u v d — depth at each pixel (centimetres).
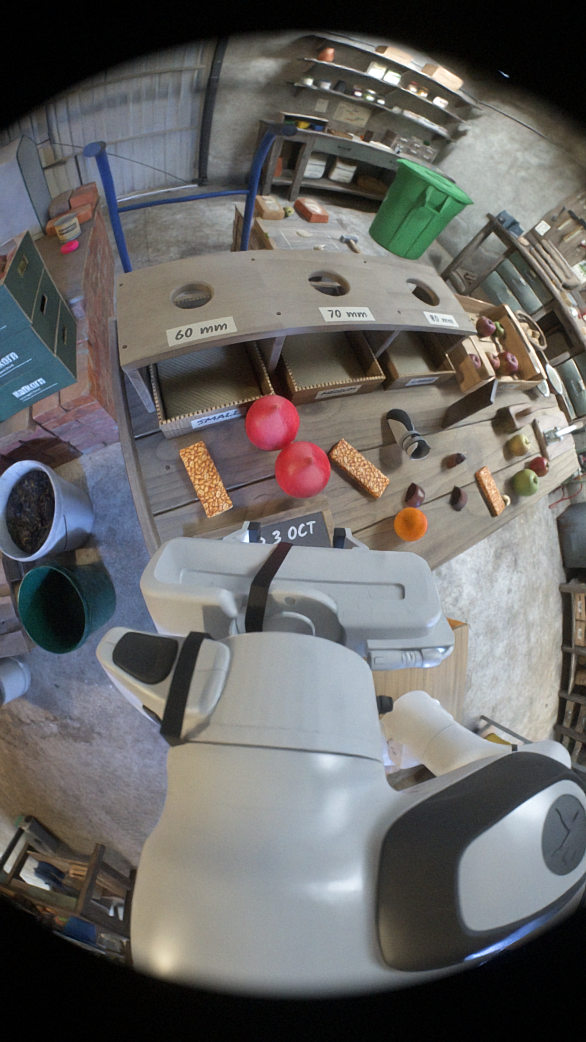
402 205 123.7
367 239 169.4
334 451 46.9
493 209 120.3
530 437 66.1
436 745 36.1
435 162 120.4
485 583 154.1
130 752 94.3
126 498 110.2
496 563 158.3
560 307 104.7
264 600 13.9
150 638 10.3
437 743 36.3
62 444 88.0
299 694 7.9
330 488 47.6
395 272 39.7
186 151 92.0
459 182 122.9
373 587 16.8
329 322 34.1
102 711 94.5
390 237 158.4
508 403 64.7
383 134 92.6
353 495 48.5
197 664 9.2
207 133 75.0
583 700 144.7
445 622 15.4
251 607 13.9
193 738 6.7
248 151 109.1
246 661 9.1
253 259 32.4
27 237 24.4
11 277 24.6
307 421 47.9
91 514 102.5
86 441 96.0
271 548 19.6
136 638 10.2
